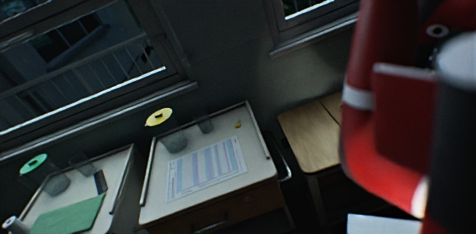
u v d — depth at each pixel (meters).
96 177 1.109
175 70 1.176
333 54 1.174
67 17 1.006
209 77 1.159
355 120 0.473
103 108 1.230
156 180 0.960
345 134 0.499
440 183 0.279
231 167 0.874
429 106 0.294
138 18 1.039
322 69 1.208
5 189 1.357
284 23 1.122
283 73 1.194
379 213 1.414
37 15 0.988
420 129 0.320
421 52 0.715
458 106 0.216
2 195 1.376
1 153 1.280
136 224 1.015
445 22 0.636
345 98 0.490
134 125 1.244
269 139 1.396
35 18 0.993
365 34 0.418
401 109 0.326
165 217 0.812
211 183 0.848
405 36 0.397
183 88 1.142
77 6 0.990
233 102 1.244
